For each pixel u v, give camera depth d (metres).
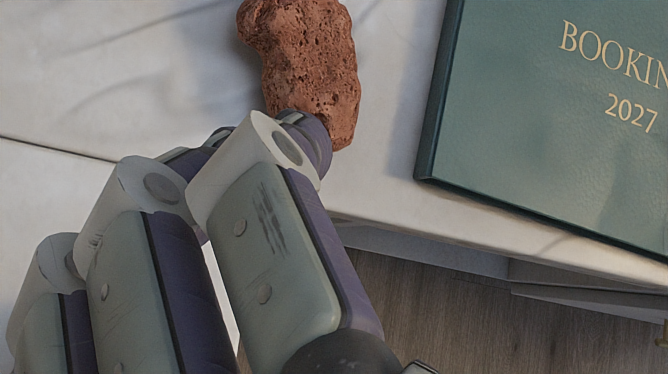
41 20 0.328
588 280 1.084
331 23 0.332
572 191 0.385
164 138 0.341
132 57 0.339
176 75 0.345
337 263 0.085
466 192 0.384
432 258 1.255
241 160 0.097
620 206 0.394
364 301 0.083
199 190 0.099
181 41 0.347
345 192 0.366
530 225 0.397
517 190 0.375
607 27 0.400
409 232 0.397
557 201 0.382
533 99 0.382
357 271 1.315
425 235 0.396
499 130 0.374
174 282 0.097
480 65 0.374
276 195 0.090
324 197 0.363
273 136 0.100
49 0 0.330
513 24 0.382
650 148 0.403
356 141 0.370
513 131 0.377
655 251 0.399
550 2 0.390
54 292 0.116
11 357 0.315
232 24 0.355
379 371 0.074
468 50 0.372
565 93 0.388
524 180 0.377
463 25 0.373
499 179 0.372
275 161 0.095
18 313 0.121
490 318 1.389
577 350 1.442
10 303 0.316
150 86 0.341
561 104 0.387
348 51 0.334
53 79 0.328
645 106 0.404
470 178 0.367
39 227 0.322
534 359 1.412
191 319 0.093
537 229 0.398
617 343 1.472
